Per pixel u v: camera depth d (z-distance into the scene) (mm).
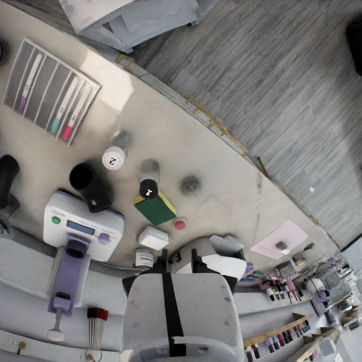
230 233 489
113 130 264
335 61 995
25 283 262
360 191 2235
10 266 258
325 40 893
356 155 1686
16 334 193
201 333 91
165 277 161
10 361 145
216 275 170
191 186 360
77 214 290
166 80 990
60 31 159
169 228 429
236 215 443
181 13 617
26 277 272
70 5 217
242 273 468
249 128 1279
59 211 271
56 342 242
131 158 300
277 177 1640
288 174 1644
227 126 1244
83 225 299
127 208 368
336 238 3224
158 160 312
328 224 2610
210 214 422
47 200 318
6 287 245
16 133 223
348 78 1088
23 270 277
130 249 462
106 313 338
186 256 454
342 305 1582
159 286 145
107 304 368
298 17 797
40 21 140
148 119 265
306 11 766
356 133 1476
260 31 860
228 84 1060
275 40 899
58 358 212
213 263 416
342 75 1070
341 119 1341
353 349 1054
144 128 273
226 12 776
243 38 884
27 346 188
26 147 242
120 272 513
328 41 896
